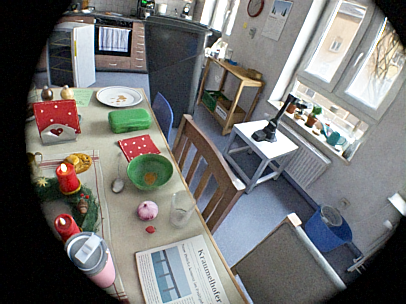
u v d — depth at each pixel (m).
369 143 1.307
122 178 0.601
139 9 2.683
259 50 2.188
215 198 0.611
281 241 0.459
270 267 0.472
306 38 1.809
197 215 0.578
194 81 1.788
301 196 1.845
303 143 1.676
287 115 1.913
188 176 0.756
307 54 1.880
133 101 1.016
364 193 1.351
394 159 1.155
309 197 1.784
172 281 0.395
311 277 0.373
